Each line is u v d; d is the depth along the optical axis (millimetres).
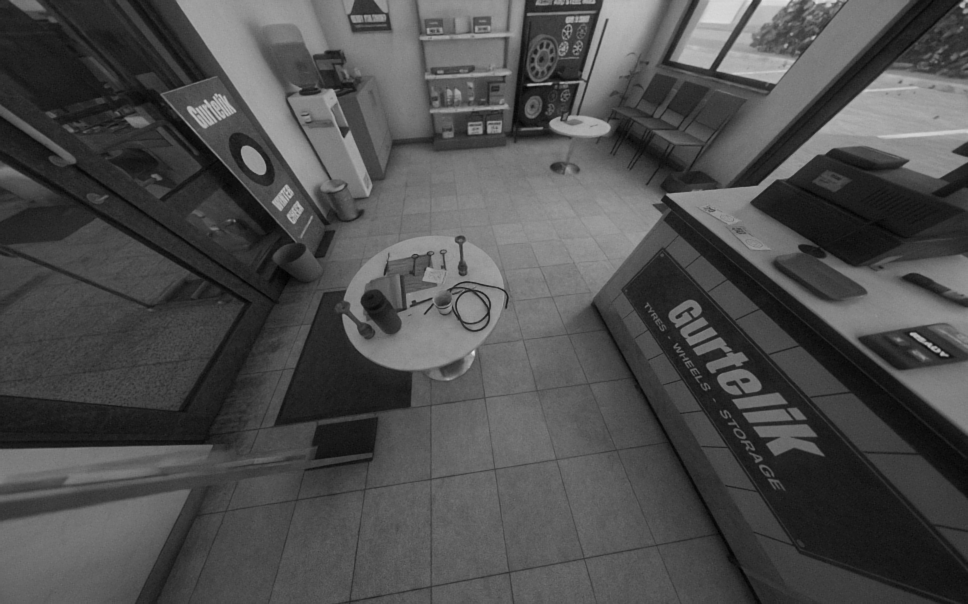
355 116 2346
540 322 1565
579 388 1292
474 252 976
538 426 1180
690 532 934
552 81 3074
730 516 845
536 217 2334
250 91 1531
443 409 1240
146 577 838
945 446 443
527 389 1295
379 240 2157
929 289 588
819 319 554
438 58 2895
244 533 960
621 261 1914
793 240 724
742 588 843
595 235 2134
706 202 869
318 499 1022
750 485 772
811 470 625
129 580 798
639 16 2821
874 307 564
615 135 3709
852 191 645
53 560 663
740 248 707
